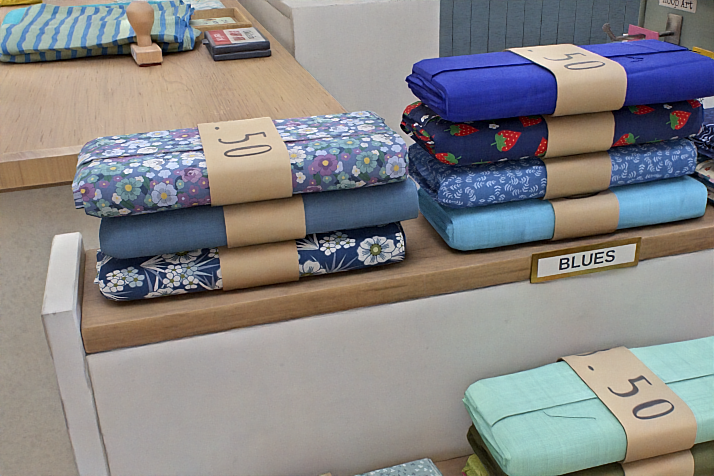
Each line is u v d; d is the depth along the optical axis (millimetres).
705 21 911
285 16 1162
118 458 478
